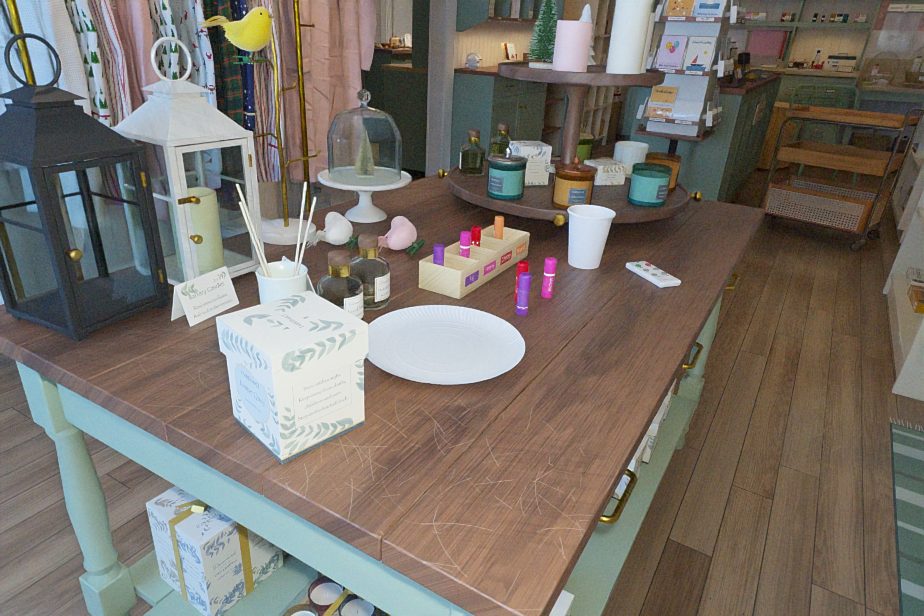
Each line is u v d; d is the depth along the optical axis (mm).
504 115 4718
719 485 1788
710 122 3293
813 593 1461
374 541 541
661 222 1482
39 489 1655
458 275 993
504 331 896
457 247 1121
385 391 747
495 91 4484
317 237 1180
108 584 1102
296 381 588
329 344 602
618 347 880
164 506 1092
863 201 3731
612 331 927
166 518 1067
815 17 6339
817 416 2144
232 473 631
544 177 1496
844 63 6089
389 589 648
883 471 1888
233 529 1070
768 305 3018
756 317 2881
